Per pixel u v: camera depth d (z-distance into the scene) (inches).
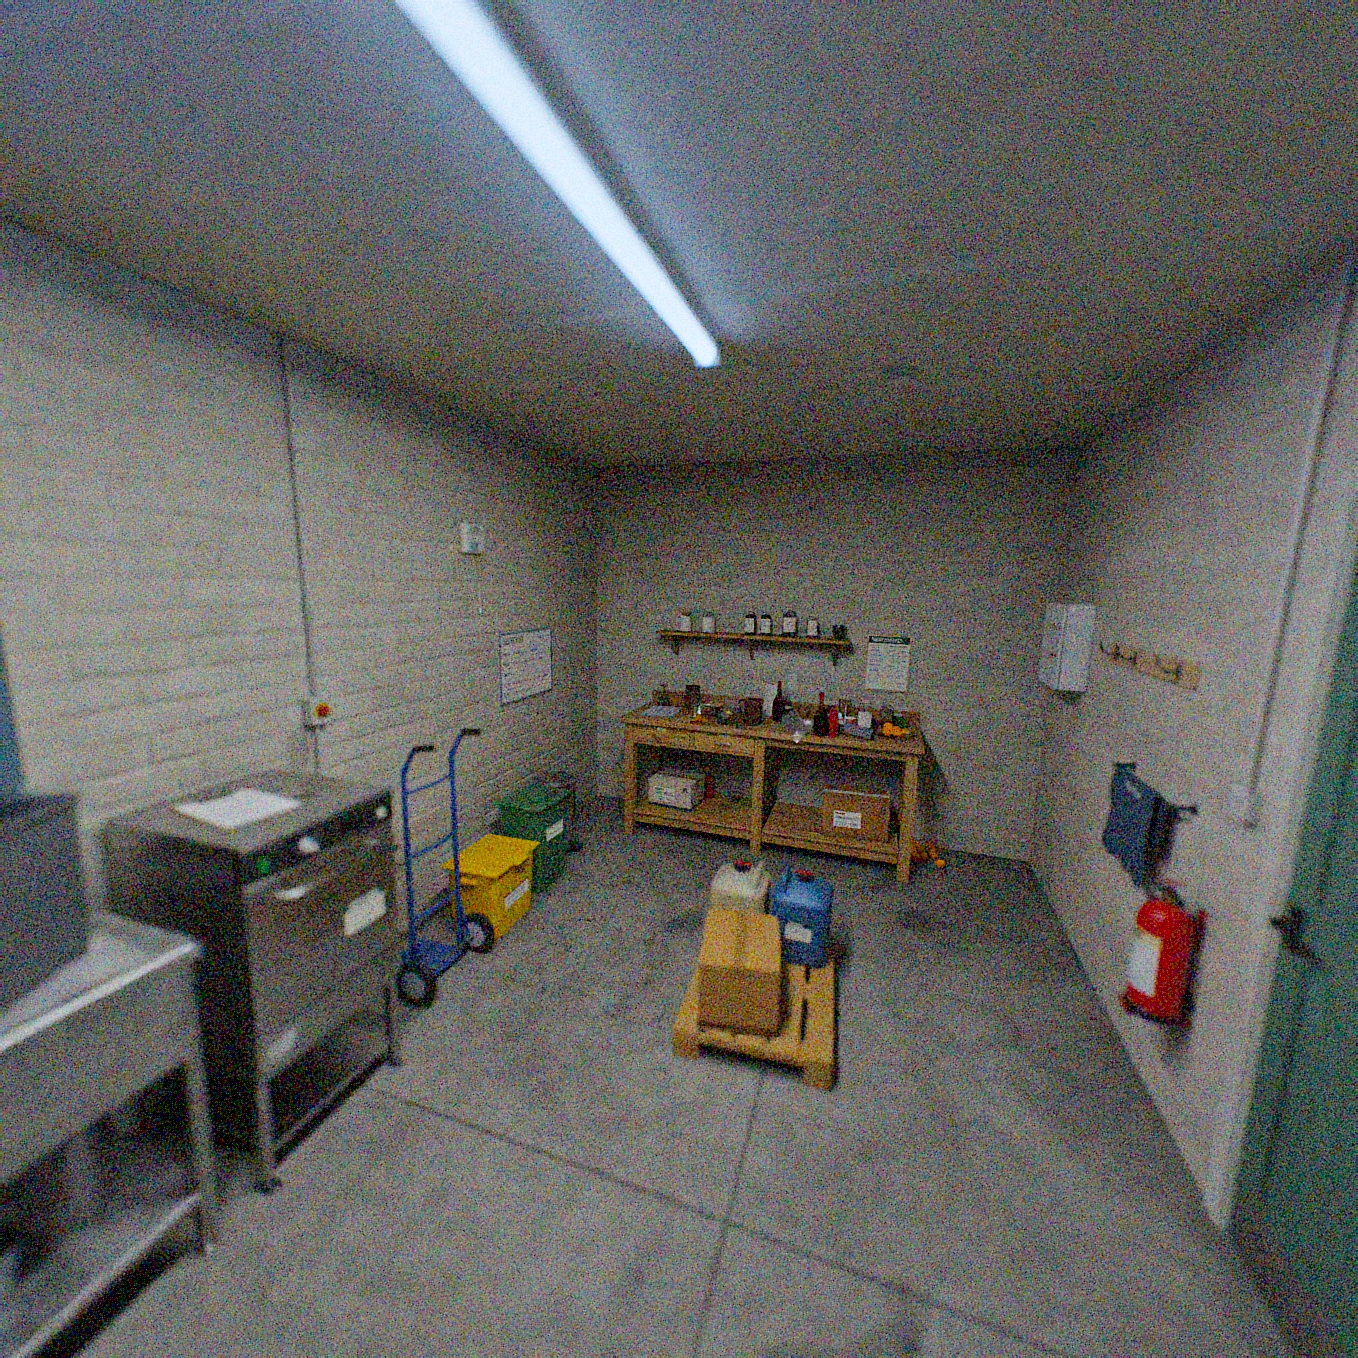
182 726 78.49
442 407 118.45
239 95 43.73
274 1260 63.59
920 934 123.91
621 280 68.14
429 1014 98.36
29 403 63.07
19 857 50.61
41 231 62.51
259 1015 66.80
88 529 68.13
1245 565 73.12
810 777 173.95
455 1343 57.06
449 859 130.14
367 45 39.25
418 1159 74.31
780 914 105.21
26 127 47.95
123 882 70.56
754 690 175.45
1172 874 84.59
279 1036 69.31
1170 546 92.60
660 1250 64.93
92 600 68.89
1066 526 144.41
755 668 174.59
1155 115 43.62
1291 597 64.56
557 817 139.00
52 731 66.52
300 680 93.86
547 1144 76.48
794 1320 59.28
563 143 44.84
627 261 57.94
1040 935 124.85
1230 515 77.19
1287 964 61.28
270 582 88.25
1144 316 74.89
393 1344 56.95
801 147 47.03
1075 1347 58.08
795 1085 86.14
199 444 78.09
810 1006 95.52
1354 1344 51.96
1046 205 53.64
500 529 138.64
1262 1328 60.27
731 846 162.56
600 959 113.21
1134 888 95.94
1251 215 54.94
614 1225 67.27
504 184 52.25
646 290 63.41
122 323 69.88
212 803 74.76
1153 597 96.94
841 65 39.72
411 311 77.69
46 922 53.24
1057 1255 65.71
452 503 122.97
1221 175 49.76
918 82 40.94
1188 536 87.37
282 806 74.21
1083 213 54.72
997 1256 65.38
